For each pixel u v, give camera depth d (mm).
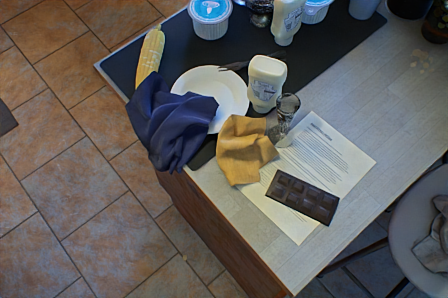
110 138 1927
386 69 964
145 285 1638
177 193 1465
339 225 805
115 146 1908
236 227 807
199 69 949
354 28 1015
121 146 1908
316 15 997
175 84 930
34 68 2111
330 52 985
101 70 976
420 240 1078
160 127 877
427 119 905
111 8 2279
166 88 929
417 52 983
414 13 1001
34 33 2210
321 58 977
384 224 1731
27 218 1767
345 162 862
